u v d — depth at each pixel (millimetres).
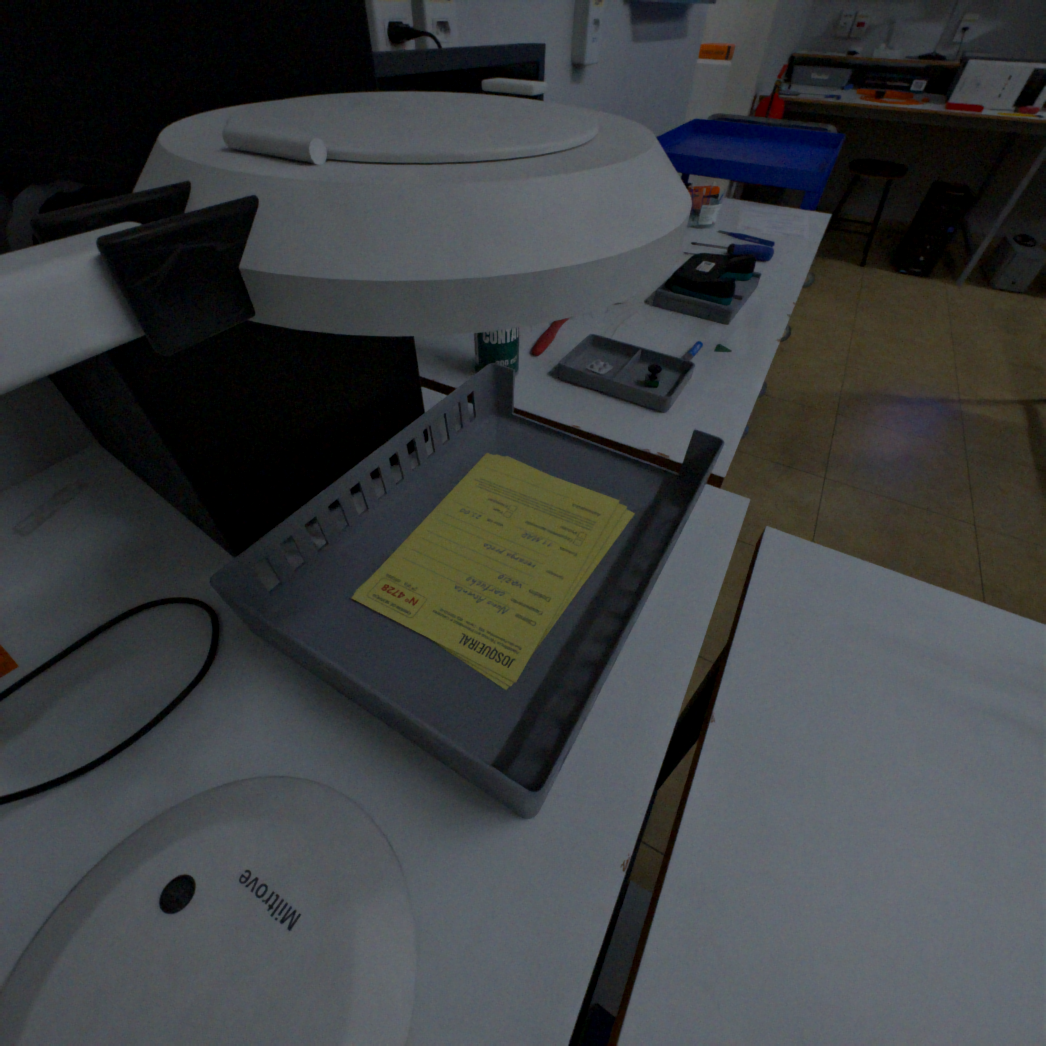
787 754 318
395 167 111
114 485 476
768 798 300
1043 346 2430
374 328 109
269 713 329
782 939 255
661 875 283
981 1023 235
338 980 223
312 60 281
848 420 1951
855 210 3676
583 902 264
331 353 378
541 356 668
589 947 251
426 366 643
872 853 282
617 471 501
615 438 546
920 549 1489
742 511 471
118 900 241
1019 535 1539
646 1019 234
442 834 283
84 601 385
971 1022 235
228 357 318
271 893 244
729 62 2780
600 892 267
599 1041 618
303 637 364
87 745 312
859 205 3648
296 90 281
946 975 247
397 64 526
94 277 88
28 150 212
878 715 337
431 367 642
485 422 553
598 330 725
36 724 320
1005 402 2069
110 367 281
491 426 549
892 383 2154
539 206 108
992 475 1737
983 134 3149
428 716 326
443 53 567
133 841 264
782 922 260
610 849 280
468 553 420
